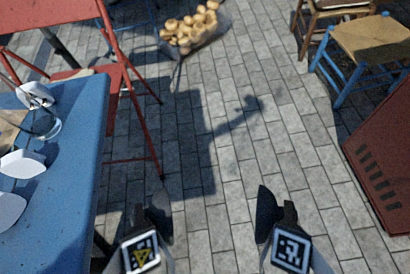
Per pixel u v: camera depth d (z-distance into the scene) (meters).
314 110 1.203
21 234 0.317
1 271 0.295
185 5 1.905
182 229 0.985
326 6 1.120
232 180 1.067
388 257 0.835
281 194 1.003
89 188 0.341
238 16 1.724
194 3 1.902
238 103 1.296
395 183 0.760
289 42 1.499
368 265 0.831
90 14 0.710
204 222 0.987
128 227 1.021
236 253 0.909
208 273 0.887
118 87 0.855
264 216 0.131
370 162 0.866
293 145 1.116
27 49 1.891
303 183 1.015
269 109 1.246
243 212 0.986
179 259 0.926
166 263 0.925
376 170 0.841
